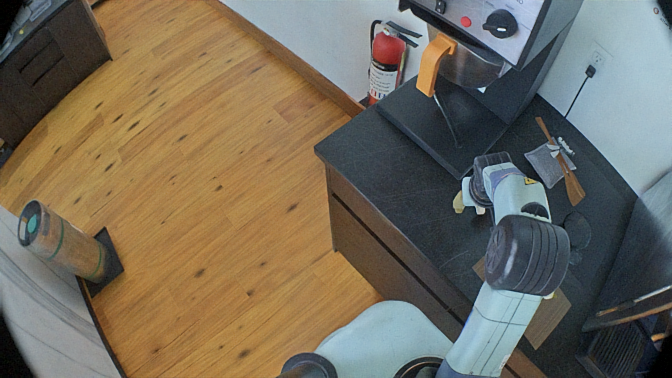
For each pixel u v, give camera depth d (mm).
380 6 1178
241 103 2022
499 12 356
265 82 2105
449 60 544
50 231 964
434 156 731
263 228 1632
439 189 713
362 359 458
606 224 654
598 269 603
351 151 760
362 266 1291
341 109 1984
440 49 486
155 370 1251
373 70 1268
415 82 823
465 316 748
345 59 1629
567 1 365
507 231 266
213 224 1639
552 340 537
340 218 1092
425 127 753
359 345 469
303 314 1432
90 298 1398
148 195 1717
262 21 2073
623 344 447
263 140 1882
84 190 1732
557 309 567
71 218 1632
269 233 1620
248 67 2184
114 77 2245
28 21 1579
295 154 1835
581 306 565
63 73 1993
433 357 454
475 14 407
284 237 1610
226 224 1640
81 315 1182
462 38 649
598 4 512
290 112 1977
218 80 2133
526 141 778
